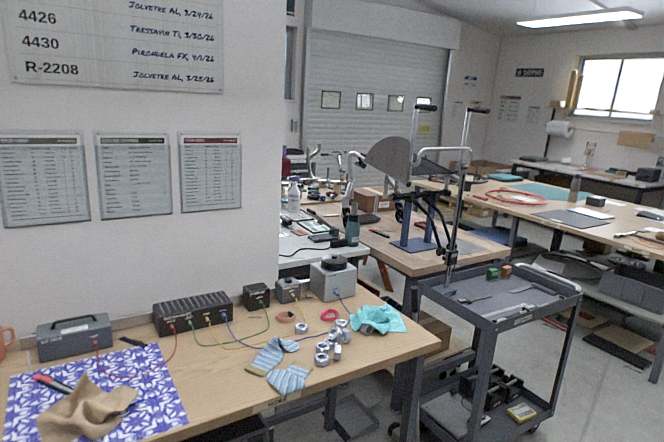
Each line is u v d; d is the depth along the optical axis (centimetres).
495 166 688.7
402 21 592.6
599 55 615.8
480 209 660.0
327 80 575.8
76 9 126.8
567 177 627.4
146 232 155.0
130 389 115.9
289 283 176.9
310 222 271.4
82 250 145.5
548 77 667.8
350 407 244.0
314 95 570.3
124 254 153.0
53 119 131.4
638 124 571.2
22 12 120.6
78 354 135.4
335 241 230.6
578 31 623.8
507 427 217.9
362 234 257.6
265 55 160.7
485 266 235.4
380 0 588.4
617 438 234.6
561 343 325.3
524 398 240.2
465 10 621.4
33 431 105.5
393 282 412.2
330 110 588.8
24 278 138.6
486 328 177.5
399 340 155.7
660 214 376.3
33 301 141.8
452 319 350.1
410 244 243.2
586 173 556.1
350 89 596.6
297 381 126.0
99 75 134.3
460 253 235.7
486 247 249.2
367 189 323.0
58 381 121.8
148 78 141.7
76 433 104.7
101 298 152.9
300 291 178.7
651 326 360.4
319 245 234.4
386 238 253.2
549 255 382.4
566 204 392.2
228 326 153.2
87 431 102.8
